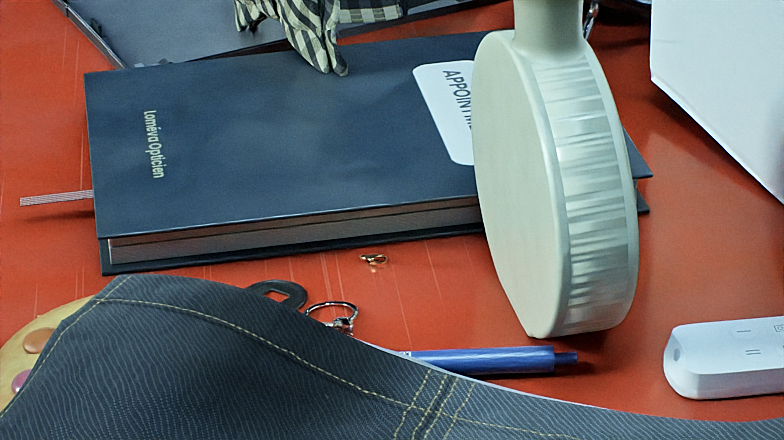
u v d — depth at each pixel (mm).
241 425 652
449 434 664
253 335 679
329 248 781
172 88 873
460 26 972
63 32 985
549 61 682
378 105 850
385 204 773
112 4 1012
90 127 842
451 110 843
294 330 687
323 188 785
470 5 990
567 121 666
